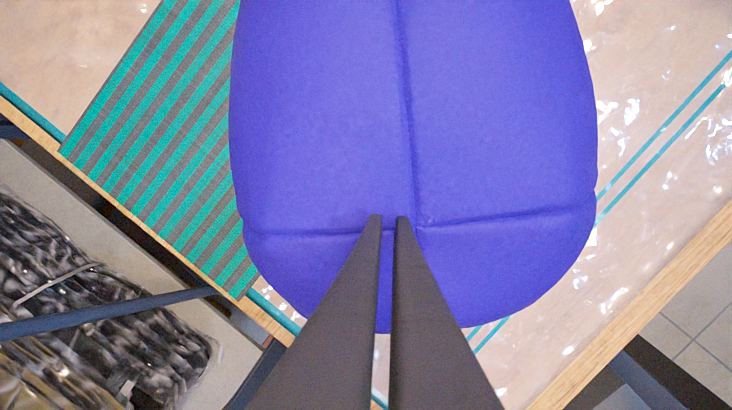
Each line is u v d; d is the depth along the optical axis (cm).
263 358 51.4
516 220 15.8
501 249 16.4
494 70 14.5
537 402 34.0
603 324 32.9
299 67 15.1
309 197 15.8
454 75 14.4
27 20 34.2
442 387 8.9
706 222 31.4
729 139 30.7
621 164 31.5
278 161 15.9
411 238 13.4
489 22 14.4
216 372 63.3
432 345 9.8
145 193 34.7
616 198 31.8
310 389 8.7
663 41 30.4
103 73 34.1
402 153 15.1
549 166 15.2
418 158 15.2
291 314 34.9
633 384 91.0
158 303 50.7
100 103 34.2
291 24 15.2
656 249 31.9
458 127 14.8
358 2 14.6
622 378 91.1
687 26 30.1
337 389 8.7
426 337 10.0
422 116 14.8
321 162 15.4
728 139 30.7
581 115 15.8
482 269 17.0
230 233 34.5
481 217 15.8
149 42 33.4
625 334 32.8
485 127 14.8
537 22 14.9
